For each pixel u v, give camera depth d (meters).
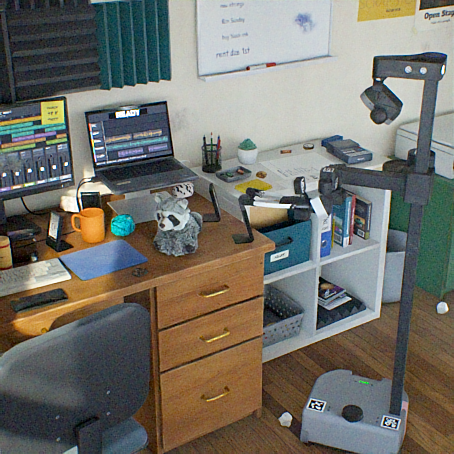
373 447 2.661
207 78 2.988
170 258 2.483
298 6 3.176
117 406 1.963
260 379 2.821
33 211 2.810
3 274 2.323
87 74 2.739
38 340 1.730
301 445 2.782
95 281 2.345
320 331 3.388
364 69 3.521
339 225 3.324
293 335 3.339
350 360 3.255
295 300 3.406
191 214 2.663
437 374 3.175
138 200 2.893
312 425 2.714
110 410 1.951
